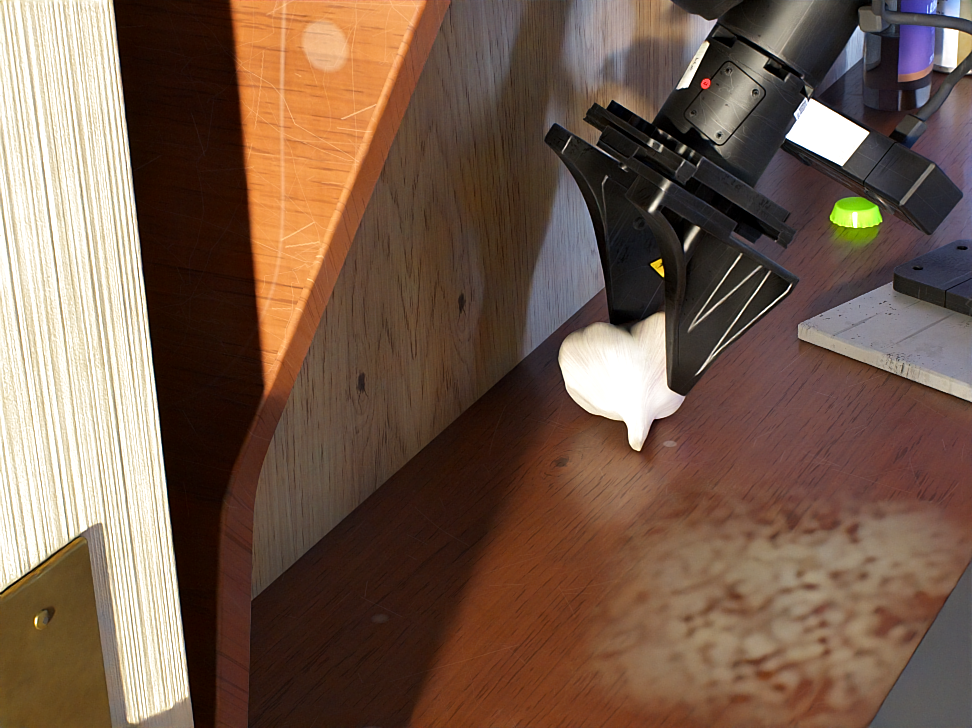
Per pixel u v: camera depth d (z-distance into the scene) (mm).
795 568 926
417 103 980
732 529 959
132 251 524
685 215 962
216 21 587
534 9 1075
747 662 861
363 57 570
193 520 666
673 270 989
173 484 664
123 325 525
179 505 666
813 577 918
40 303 495
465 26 1011
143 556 550
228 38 588
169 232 624
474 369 1080
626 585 919
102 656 536
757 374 1104
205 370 639
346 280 947
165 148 613
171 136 610
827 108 1025
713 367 1114
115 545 538
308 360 929
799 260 1241
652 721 826
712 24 1303
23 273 488
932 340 1112
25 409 497
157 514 552
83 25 492
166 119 609
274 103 589
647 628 887
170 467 661
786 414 1061
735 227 1030
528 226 1110
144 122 613
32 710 514
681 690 845
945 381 1072
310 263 605
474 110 1033
